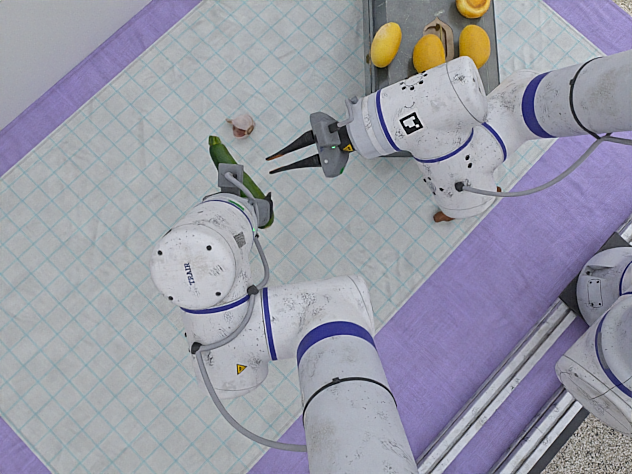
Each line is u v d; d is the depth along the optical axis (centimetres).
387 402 48.1
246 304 62.6
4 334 100.6
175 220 105.5
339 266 104.9
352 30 114.0
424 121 69.7
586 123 63.6
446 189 77.7
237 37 112.9
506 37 114.8
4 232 104.0
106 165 107.1
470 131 73.8
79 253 103.8
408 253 105.8
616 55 59.5
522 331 103.8
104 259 103.7
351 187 107.8
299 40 113.2
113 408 98.9
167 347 101.1
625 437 177.6
